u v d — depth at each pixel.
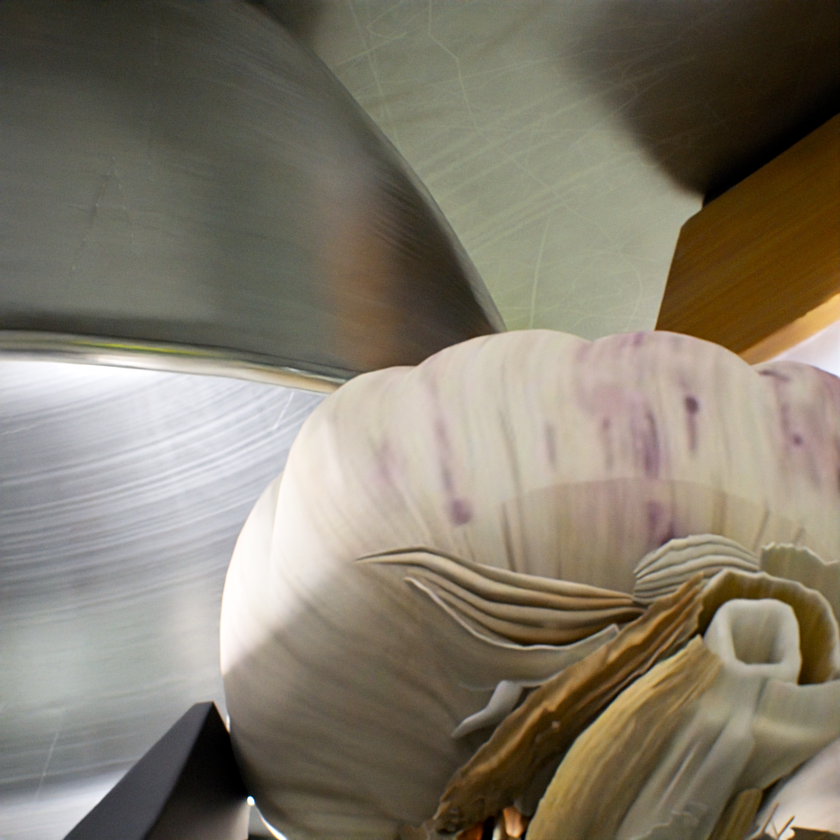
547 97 0.274
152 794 0.129
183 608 0.317
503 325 0.225
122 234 0.164
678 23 0.261
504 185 0.297
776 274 0.282
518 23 0.255
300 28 0.249
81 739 0.317
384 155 0.208
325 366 0.158
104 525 0.321
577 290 0.337
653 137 0.290
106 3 0.186
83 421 0.320
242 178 0.178
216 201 0.174
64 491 0.322
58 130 0.168
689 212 0.315
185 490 0.317
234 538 0.313
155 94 0.178
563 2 0.252
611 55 0.266
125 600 0.320
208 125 0.180
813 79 0.281
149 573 0.320
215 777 0.139
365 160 0.201
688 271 0.304
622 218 0.313
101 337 0.146
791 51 0.272
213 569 0.315
